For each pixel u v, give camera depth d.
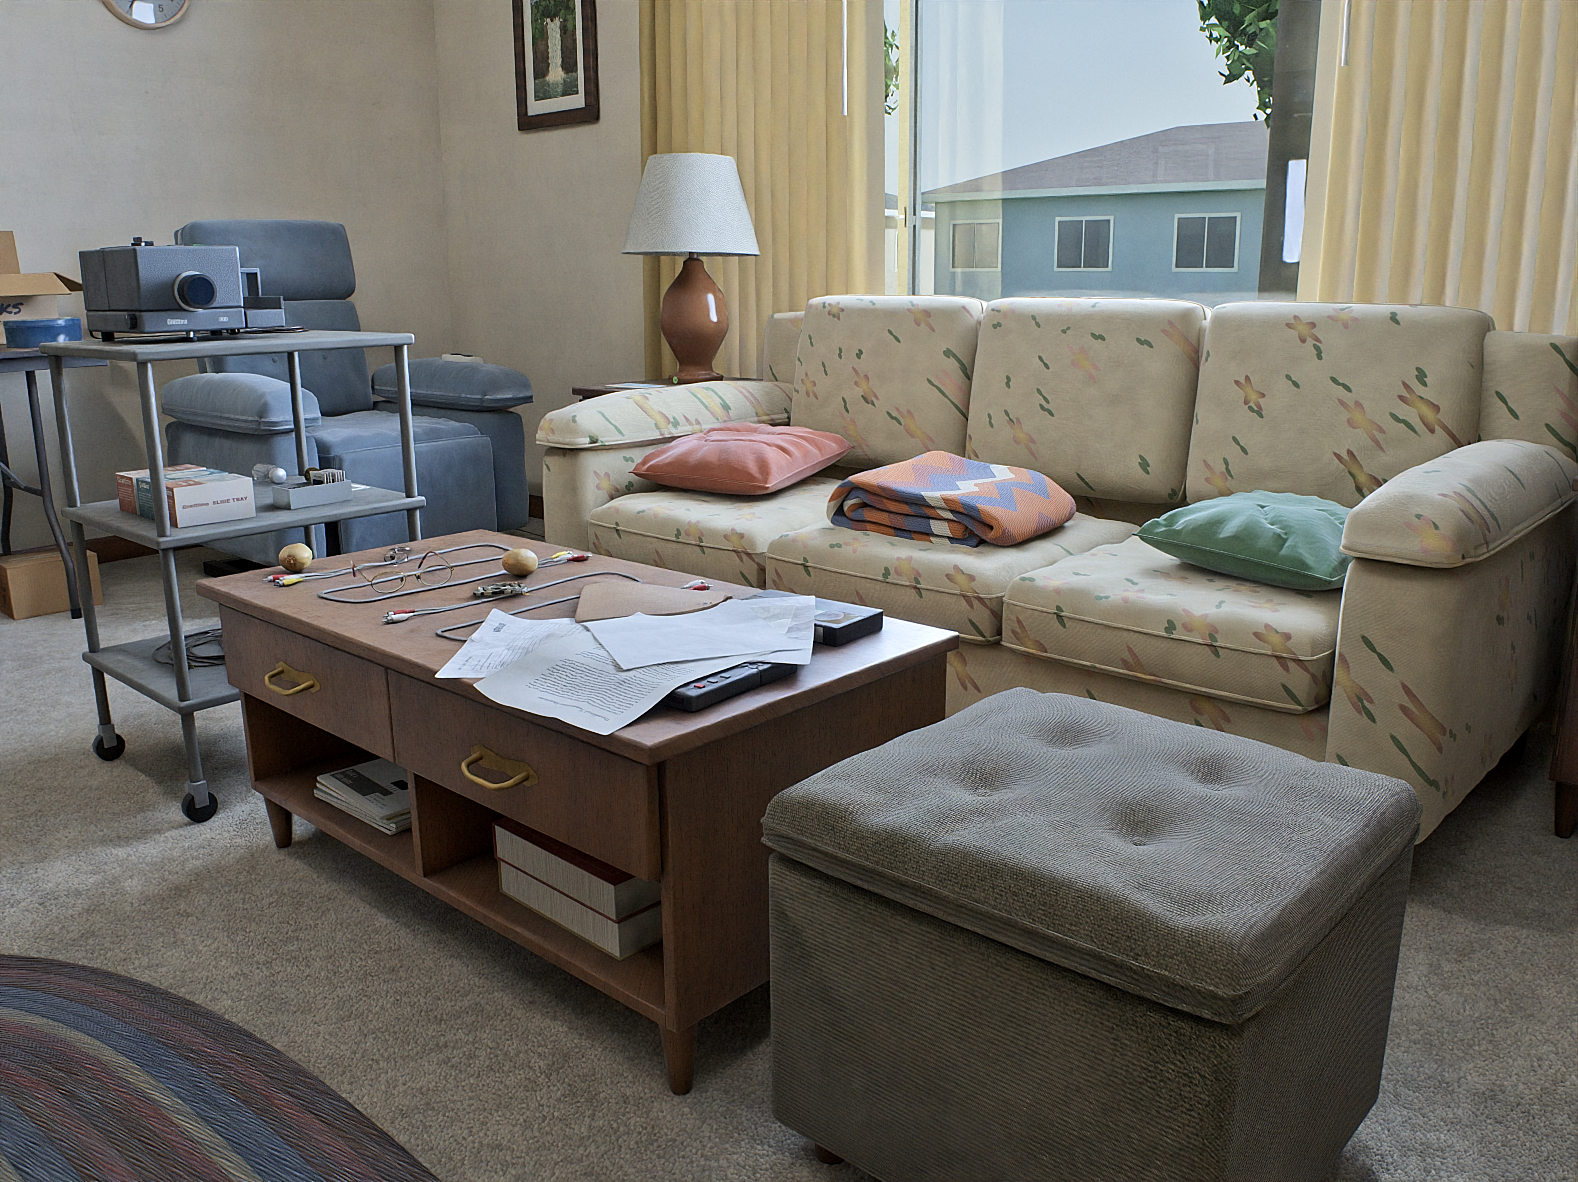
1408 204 2.425
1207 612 1.902
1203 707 1.938
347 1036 1.524
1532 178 2.328
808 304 3.224
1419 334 2.242
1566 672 1.956
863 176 3.334
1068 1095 1.028
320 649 1.712
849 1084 1.203
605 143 4.170
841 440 2.980
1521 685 2.006
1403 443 2.255
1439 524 1.638
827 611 1.620
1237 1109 0.949
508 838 1.598
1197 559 2.061
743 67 3.504
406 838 1.798
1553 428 2.167
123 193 3.970
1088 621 2.006
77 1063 1.448
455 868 1.706
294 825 2.114
